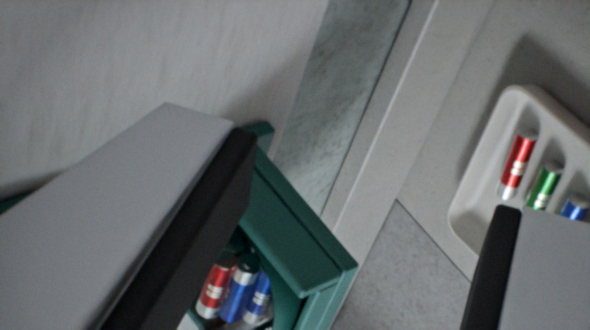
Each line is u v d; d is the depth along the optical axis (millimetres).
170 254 66
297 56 620
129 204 68
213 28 552
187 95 581
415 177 791
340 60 653
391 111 701
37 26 475
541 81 672
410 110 717
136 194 69
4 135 514
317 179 753
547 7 650
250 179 80
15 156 531
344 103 695
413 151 770
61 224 64
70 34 491
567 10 640
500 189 705
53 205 66
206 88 587
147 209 67
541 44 662
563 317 67
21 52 480
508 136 702
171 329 69
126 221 66
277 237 593
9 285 59
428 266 816
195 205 70
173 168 72
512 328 65
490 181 729
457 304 807
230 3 545
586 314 68
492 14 683
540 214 76
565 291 69
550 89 669
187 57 556
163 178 71
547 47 660
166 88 565
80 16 486
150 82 553
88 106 536
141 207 68
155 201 68
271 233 593
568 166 675
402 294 852
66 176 69
